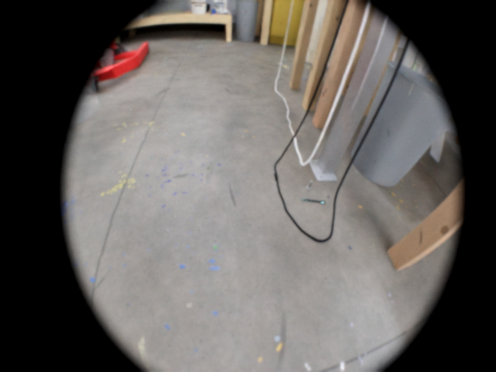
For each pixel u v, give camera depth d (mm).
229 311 342
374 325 351
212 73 1117
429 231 348
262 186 560
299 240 461
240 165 607
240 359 294
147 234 415
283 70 1340
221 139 683
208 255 407
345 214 535
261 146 688
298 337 328
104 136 615
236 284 376
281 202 531
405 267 439
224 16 1638
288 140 738
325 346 321
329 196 572
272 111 878
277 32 1919
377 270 433
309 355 309
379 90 536
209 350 296
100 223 409
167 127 690
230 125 751
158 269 370
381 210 565
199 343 301
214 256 407
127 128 660
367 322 354
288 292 380
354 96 441
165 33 1931
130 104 777
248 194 533
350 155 734
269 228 471
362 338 333
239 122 775
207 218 465
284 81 1179
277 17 1806
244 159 628
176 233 428
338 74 664
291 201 538
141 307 319
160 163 564
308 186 567
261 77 1170
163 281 357
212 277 378
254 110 861
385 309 374
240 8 1656
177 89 916
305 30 877
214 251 414
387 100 497
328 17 647
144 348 276
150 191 492
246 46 1735
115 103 774
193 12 1585
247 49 1651
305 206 533
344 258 445
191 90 923
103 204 443
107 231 400
